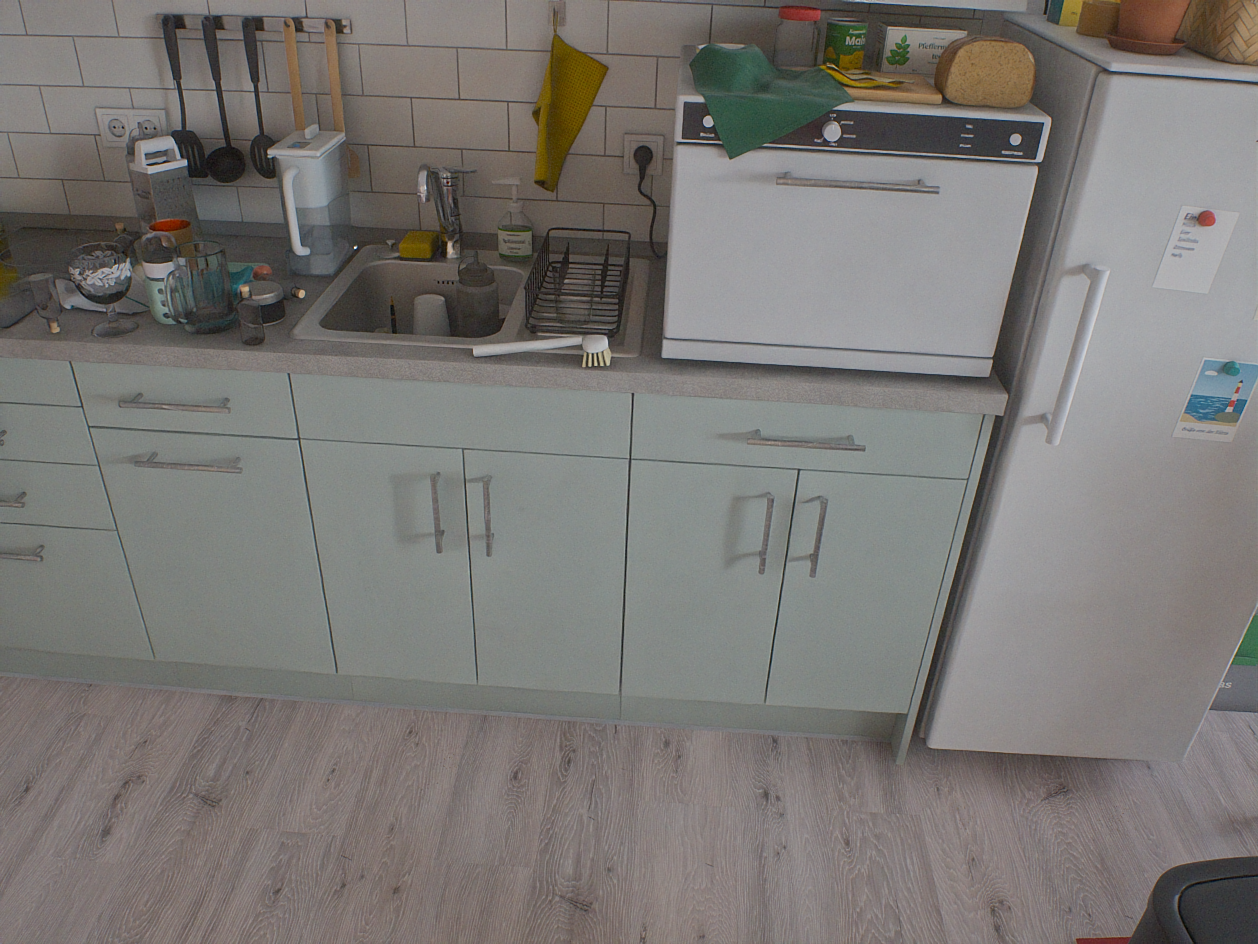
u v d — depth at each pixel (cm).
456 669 205.8
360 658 205.9
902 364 164.5
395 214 214.2
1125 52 145.4
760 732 218.8
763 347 164.5
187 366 168.6
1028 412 164.7
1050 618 187.1
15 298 181.6
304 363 167.0
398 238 215.3
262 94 202.3
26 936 170.7
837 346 163.0
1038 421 165.5
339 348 168.5
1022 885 187.7
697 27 190.9
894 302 158.3
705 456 175.3
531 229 203.7
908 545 182.7
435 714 220.7
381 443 178.4
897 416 168.9
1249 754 217.8
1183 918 110.8
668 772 209.0
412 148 206.5
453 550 189.6
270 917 176.5
